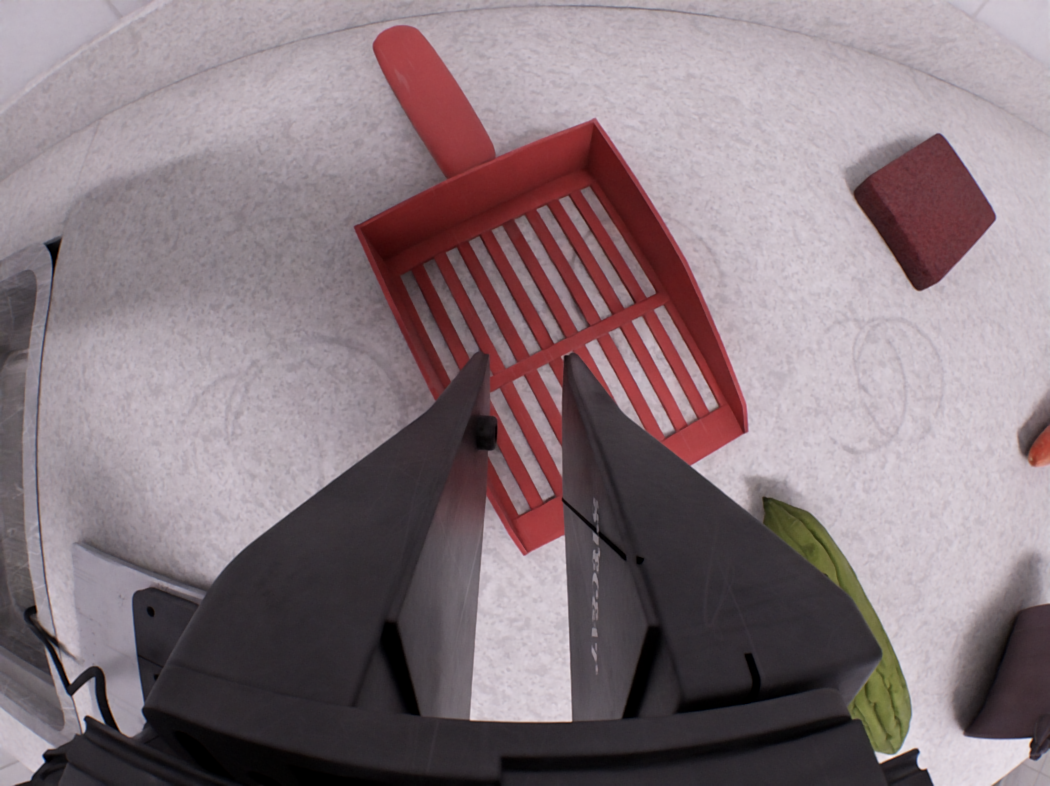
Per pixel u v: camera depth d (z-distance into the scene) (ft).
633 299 0.750
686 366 0.742
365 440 0.737
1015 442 0.707
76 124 0.832
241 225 0.792
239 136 0.821
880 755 0.634
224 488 0.732
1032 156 0.805
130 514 0.728
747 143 0.793
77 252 0.805
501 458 0.730
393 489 0.193
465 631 0.256
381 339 0.757
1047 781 1.779
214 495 0.730
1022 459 0.702
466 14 0.847
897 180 0.713
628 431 0.239
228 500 0.729
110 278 0.791
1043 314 0.742
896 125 0.803
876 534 0.699
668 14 0.841
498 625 0.699
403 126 0.808
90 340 0.775
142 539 0.721
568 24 0.837
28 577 1.311
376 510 0.180
